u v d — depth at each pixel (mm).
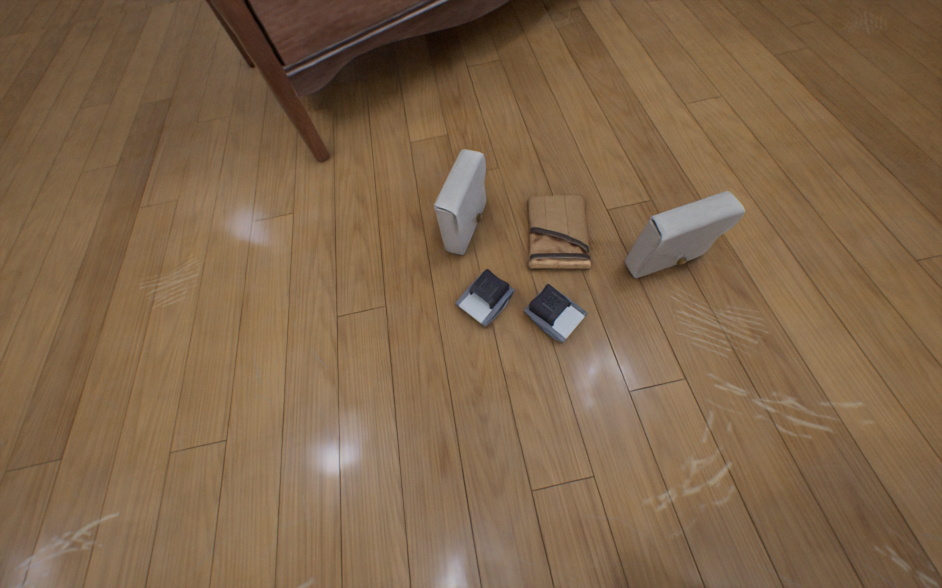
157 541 478
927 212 603
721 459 467
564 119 777
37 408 577
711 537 432
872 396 485
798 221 615
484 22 968
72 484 520
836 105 728
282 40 575
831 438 467
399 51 940
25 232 756
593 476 472
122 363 601
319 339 590
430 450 501
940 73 744
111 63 1032
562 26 930
